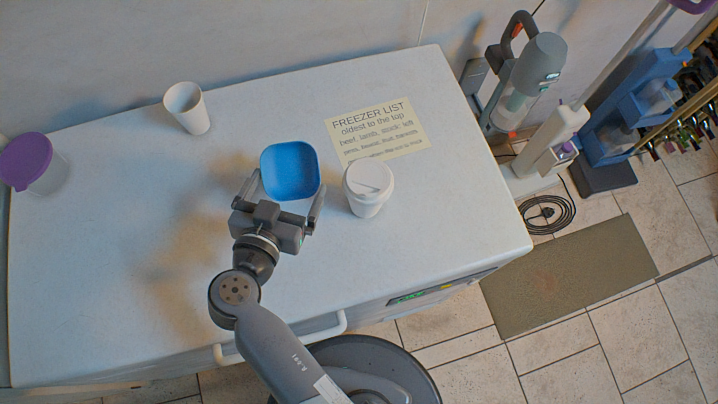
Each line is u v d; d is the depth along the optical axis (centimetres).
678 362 147.2
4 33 64.5
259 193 77.8
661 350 149.1
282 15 83.9
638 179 179.2
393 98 87.5
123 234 73.7
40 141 71.6
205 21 79.1
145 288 70.0
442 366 145.9
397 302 90.4
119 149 80.6
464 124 85.5
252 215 55.1
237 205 58.5
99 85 85.1
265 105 85.7
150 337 66.8
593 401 141.6
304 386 44.9
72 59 76.1
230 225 56.8
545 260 162.0
